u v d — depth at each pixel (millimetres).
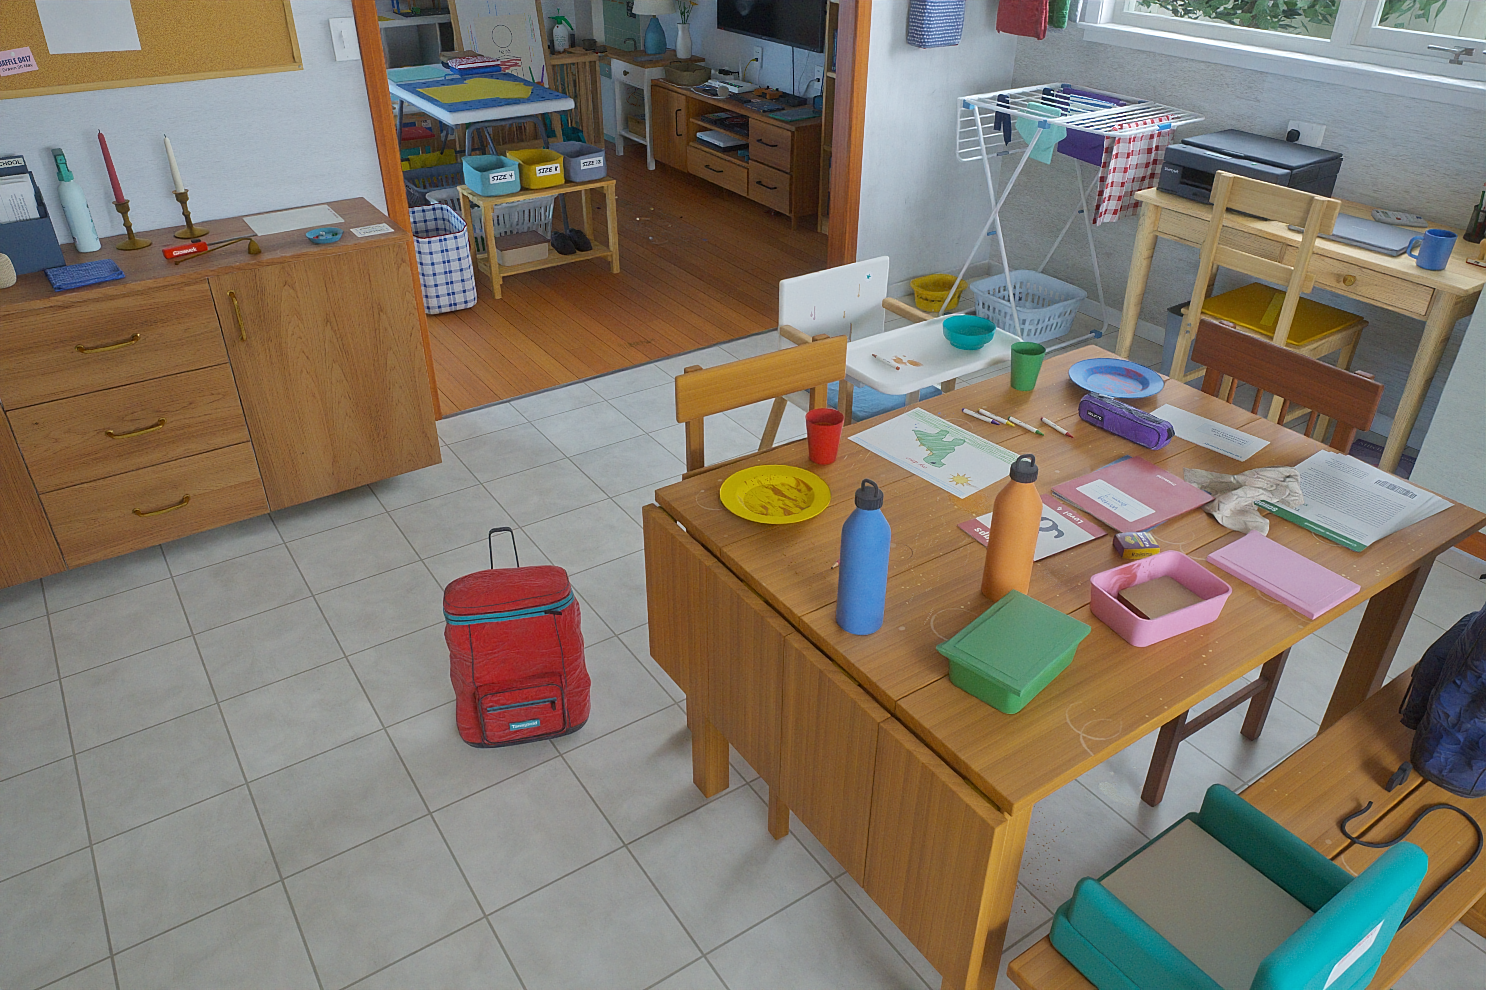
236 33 2922
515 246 4782
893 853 1558
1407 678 1976
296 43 3009
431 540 3144
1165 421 2084
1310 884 1436
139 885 2110
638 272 5077
